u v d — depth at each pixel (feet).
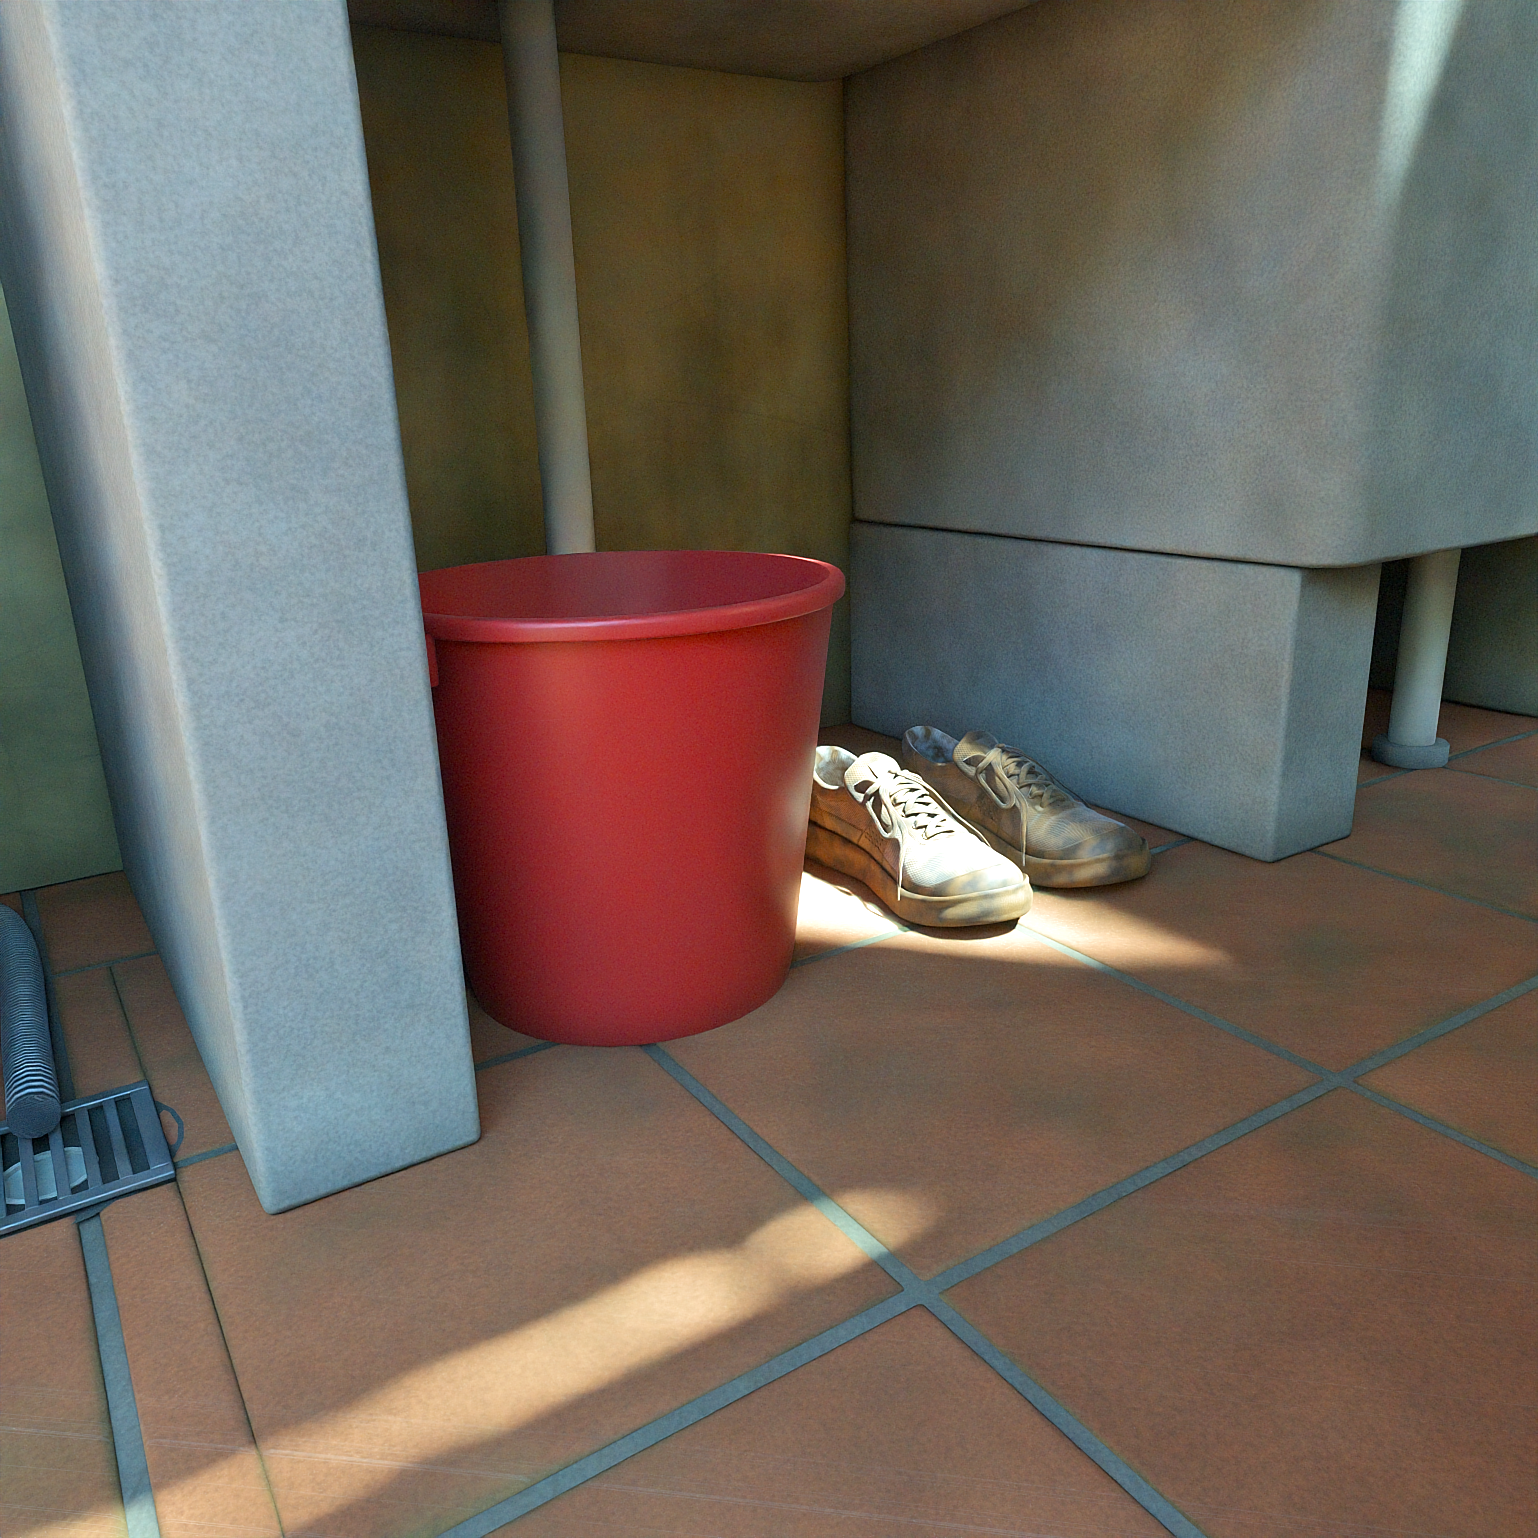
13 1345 1.750
